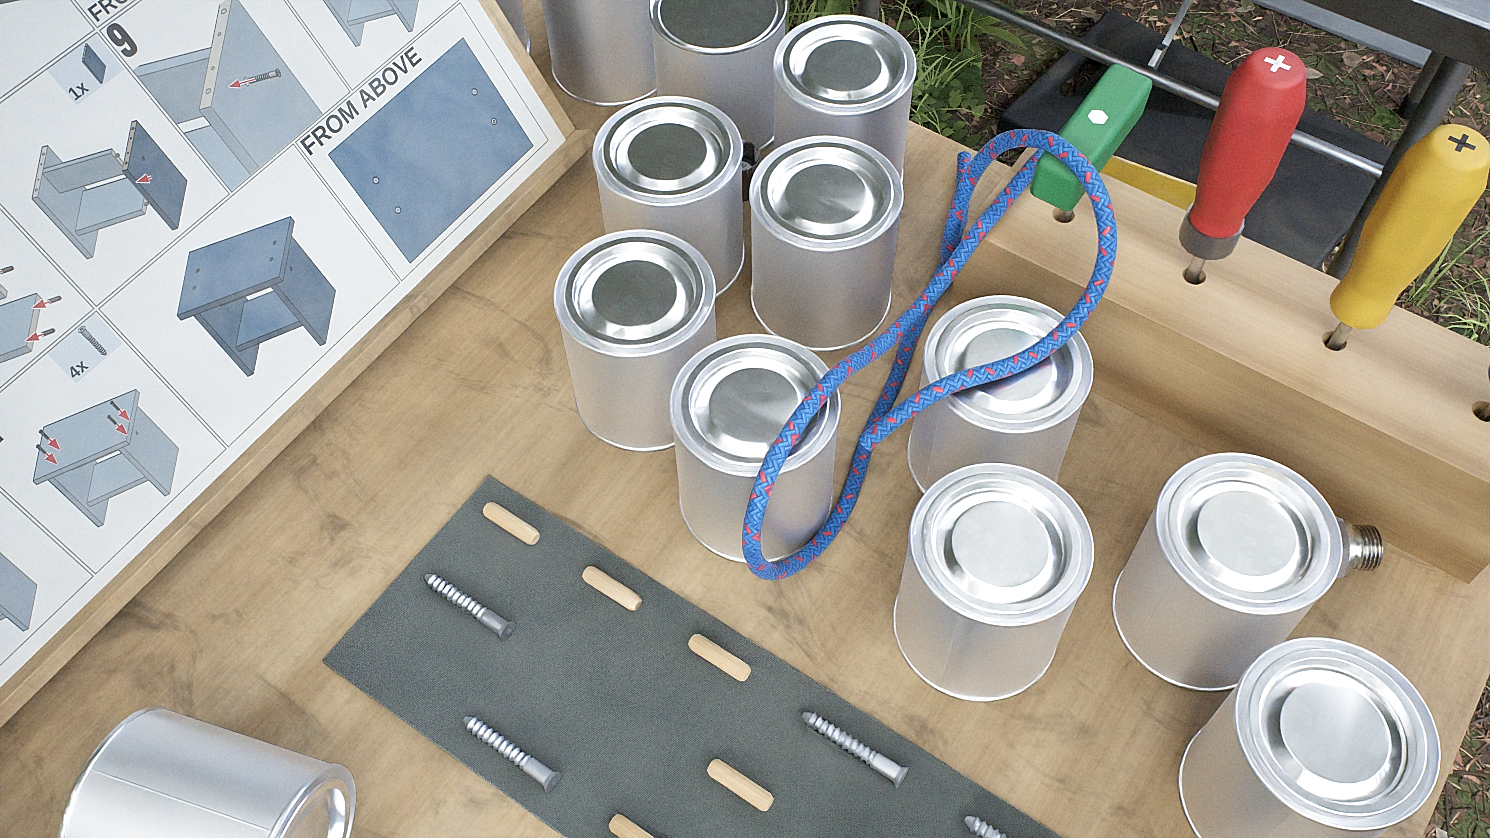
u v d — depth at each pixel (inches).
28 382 22.50
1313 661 20.17
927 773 22.39
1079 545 21.18
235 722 23.15
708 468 22.27
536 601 24.20
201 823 19.33
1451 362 23.58
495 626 23.61
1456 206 19.93
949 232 25.93
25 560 22.77
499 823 22.15
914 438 24.98
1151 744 22.73
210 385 24.63
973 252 25.71
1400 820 18.80
